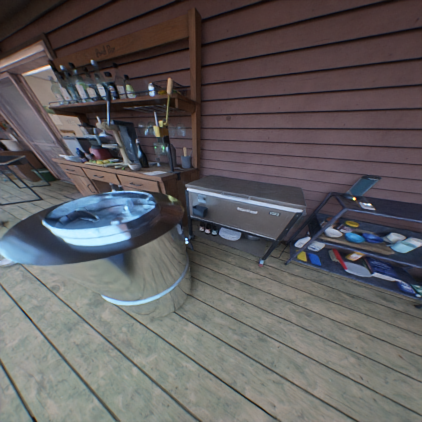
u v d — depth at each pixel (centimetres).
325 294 100.4
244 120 96.2
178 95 78.1
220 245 143.1
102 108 119.0
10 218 173.2
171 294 61.8
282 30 66.4
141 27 87.1
